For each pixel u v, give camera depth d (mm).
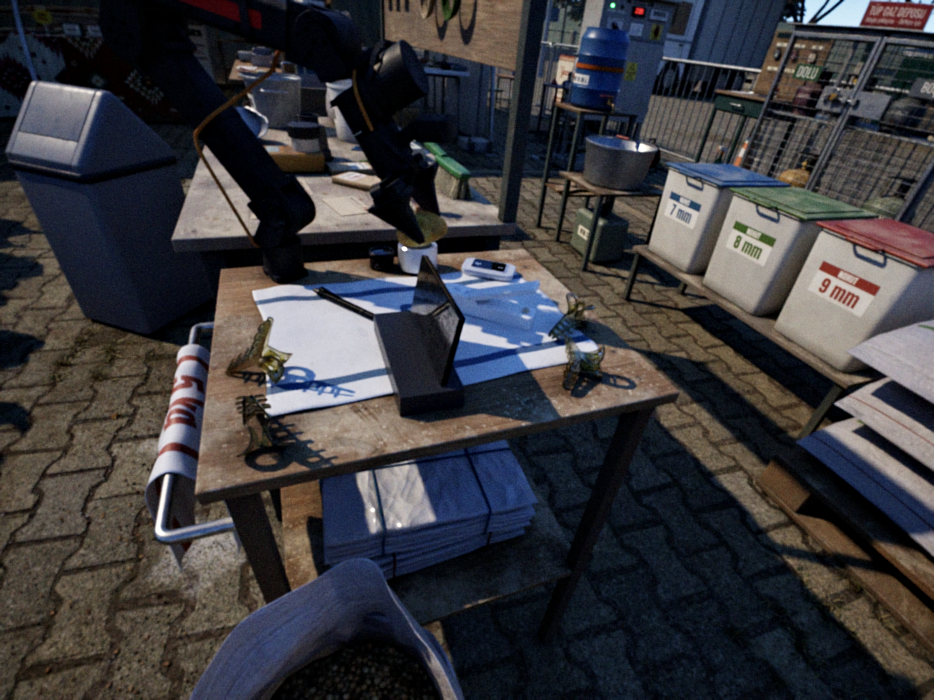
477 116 5337
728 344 2248
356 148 1332
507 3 797
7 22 6398
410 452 474
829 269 1533
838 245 1494
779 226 1668
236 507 452
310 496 939
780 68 3239
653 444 1622
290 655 483
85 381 1600
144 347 1785
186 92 588
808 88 3099
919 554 1173
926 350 1115
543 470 1480
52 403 1504
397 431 490
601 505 739
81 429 1423
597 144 2501
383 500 777
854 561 1282
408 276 788
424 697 533
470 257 878
